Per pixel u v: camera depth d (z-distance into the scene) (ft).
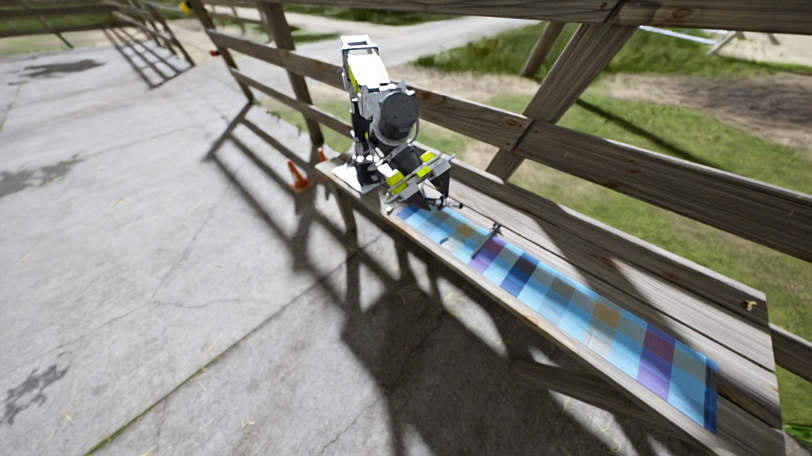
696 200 1.651
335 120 4.913
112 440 2.467
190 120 8.387
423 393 2.709
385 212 2.297
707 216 1.666
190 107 9.298
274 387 2.771
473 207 2.329
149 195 5.380
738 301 1.615
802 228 1.393
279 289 3.665
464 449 2.379
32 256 4.194
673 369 1.338
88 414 2.621
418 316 3.335
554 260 1.874
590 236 2.043
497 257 1.897
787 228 1.435
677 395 1.255
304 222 4.692
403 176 1.165
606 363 1.367
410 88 2.848
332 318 3.334
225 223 4.706
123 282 3.794
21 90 11.237
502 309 3.388
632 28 1.390
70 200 5.296
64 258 4.152
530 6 1.593
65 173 6.081
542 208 2.303
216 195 5.343
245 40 5.485
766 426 1.165
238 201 5.182
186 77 12.421
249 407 2.643
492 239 2.031
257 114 8.685
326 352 3.027
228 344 3.112
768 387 1.276
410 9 2.197
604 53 1.537
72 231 4.614
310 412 2.604
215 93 10.477
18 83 12.100
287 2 3.433
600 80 10.793
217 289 3.681
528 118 2.115
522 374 2.675
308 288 3.679
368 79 1.207
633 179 1.836
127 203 5.192
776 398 1.242
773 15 1.044
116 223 4.753
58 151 6.918
